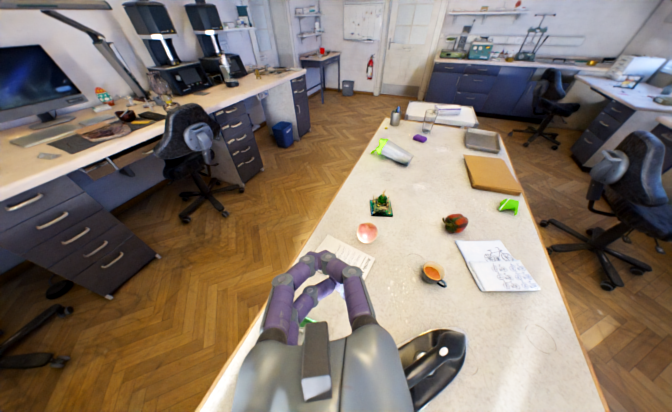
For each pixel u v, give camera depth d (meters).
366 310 0.158
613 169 1.247
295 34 3.871
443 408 0.455
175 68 1.860
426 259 0.730
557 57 3.427
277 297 0.177
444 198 0.968
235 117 2.005
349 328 0.573
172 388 1.111
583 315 1.354
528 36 3.431
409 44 4.286
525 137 3.265
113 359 1.207
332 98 4.880
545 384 0.482
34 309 1.420
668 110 1.968
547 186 2.350
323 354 0.104
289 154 2.952
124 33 1.813
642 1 2.821
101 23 1.678
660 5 2.767
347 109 4.309
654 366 1.156
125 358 1.210
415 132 1.503
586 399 0.463
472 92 3.699
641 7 2.852
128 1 1.617
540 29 3.112
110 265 1.387
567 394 0.469
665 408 1.034
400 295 0.638
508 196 0.973
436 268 0.670
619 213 1.335
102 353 1.230
